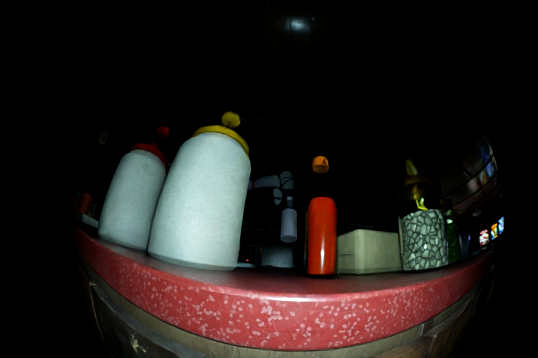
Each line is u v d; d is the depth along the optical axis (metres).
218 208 0.170
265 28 0.569
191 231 0.146
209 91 1.301
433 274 0.097
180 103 1.372
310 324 0.065
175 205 0.146
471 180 1.586
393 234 0.264
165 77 0.880
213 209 0.165
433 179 2.304
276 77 1.193
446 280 0.068
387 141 1.833
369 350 0.060
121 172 0.167
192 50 0.658
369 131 1.757
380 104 1.274
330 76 1.103
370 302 0.068
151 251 0.134
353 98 1.318
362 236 0.249
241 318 0.065
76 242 0.063
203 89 1.252
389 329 0.062
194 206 0.152
